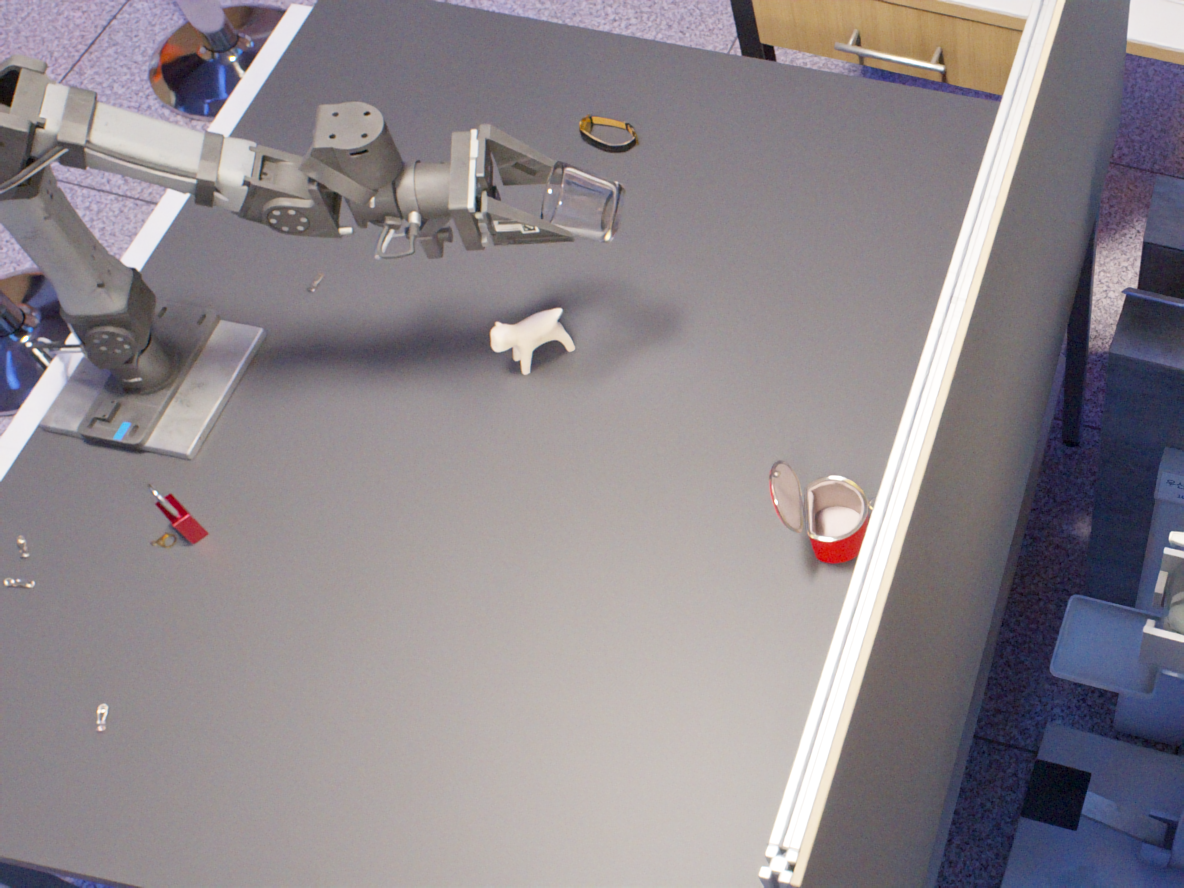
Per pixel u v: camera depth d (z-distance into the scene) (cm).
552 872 146.5
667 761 152.4
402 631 158.5
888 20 218.8
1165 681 219.5
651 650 158.3
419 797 149.7
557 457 169.5
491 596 160.8
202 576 160.9
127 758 150.8
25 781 149.3
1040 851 225.9
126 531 163.2
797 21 223.8
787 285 182.5
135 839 146.8
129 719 152.8
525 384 174.2
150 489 155.9
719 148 192.9
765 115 196.0
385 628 158.6
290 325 177.2
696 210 187.8
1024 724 237.6
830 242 186.0
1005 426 139.8
